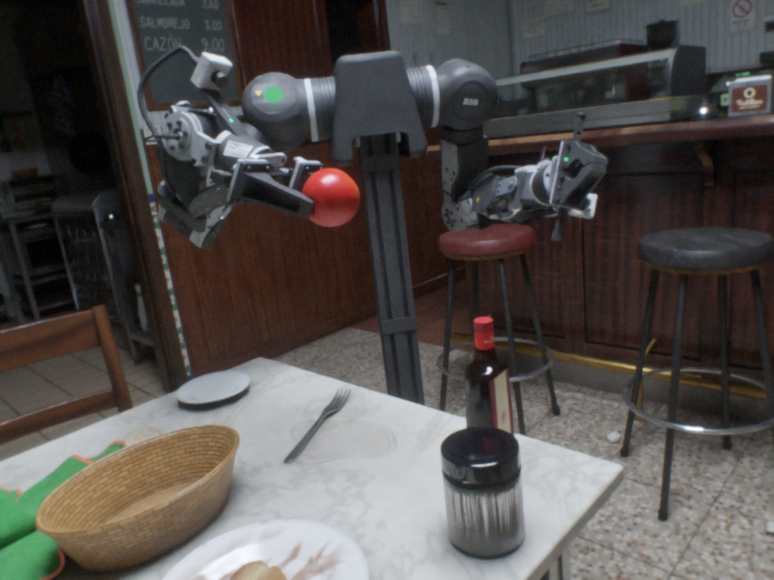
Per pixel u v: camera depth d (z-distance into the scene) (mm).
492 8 4447
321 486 668
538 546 532
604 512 1684
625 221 2174
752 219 1883
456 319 3562
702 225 1997
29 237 4565
